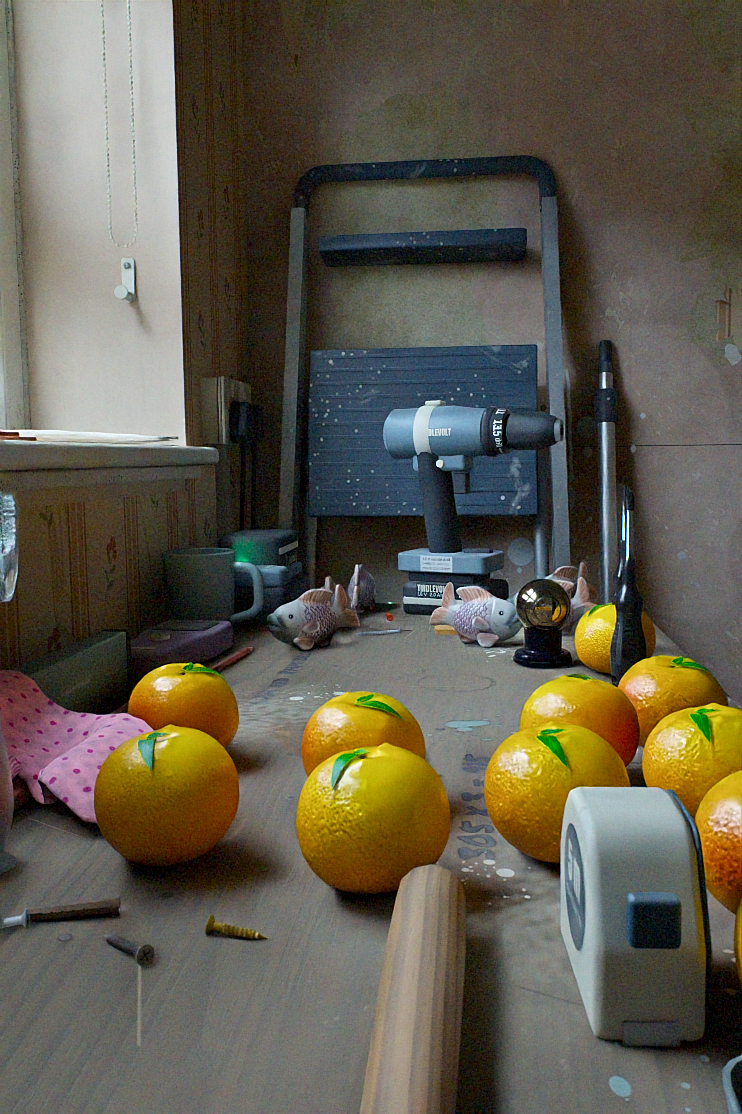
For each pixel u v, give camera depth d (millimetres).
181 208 1144
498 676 809
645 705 567
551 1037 306
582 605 982
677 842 309
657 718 563
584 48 1381
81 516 857
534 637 844
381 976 314
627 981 299
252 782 551
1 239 1119
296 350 1388
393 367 1371
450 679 800
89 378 1167
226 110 1347
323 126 1435
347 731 485
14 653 733
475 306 1434
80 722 573
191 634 873
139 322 1153
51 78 1137
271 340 1475
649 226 1393
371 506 1367
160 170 1132
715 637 1439
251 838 469
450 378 1362
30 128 1146
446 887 355
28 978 344
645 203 1391
